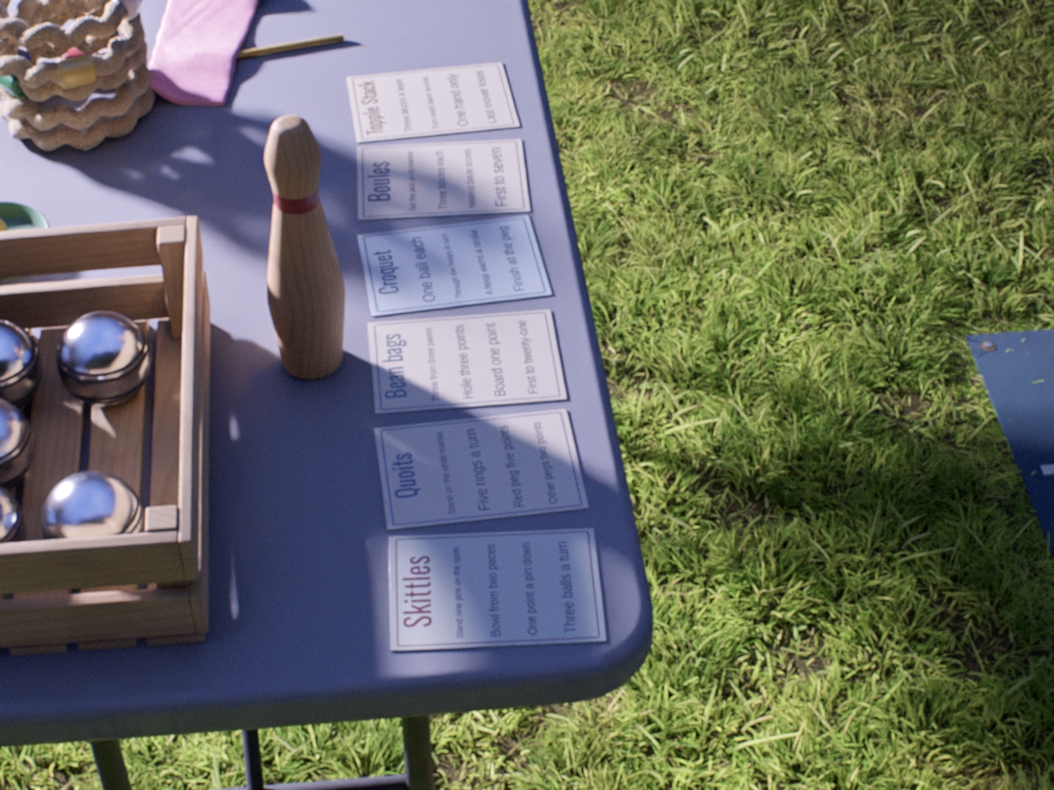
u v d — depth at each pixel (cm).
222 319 156.5
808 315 267.2
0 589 126.1
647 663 222.9
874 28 321.7
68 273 160.7
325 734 217.2
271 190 168.7
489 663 131.1
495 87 179.8
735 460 245.4
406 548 138.5
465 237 163.8
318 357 149.3
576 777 208.8
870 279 272.2
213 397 149.9
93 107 170.0
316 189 140.4
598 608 134.5
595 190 288.5
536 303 157.9
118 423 146.5
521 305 157.7
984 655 225.2
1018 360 261.7
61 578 126.0
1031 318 268.6
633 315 267.0
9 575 125.3
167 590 129.0
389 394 150.0
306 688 129.8
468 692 130.8
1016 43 318.1
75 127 170.5
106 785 160.4
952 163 292.6
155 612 129.3
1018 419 253.3
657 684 220.2
